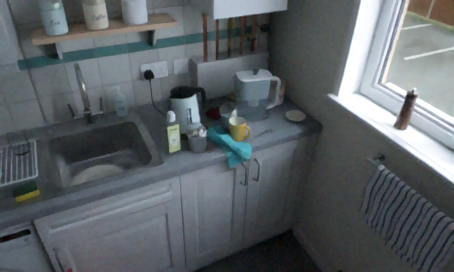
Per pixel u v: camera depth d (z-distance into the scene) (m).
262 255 2.194
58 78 1.627
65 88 1.668
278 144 1.699
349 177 1.700
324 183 1.897
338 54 1.567
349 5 1.441
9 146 1.544
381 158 1.478
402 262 1.512
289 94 1.994
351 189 1.708
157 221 1.618
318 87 1.747
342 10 1.483
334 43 1.573
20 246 1.346
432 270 1.274
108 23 1.511
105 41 1.636
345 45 1.516
